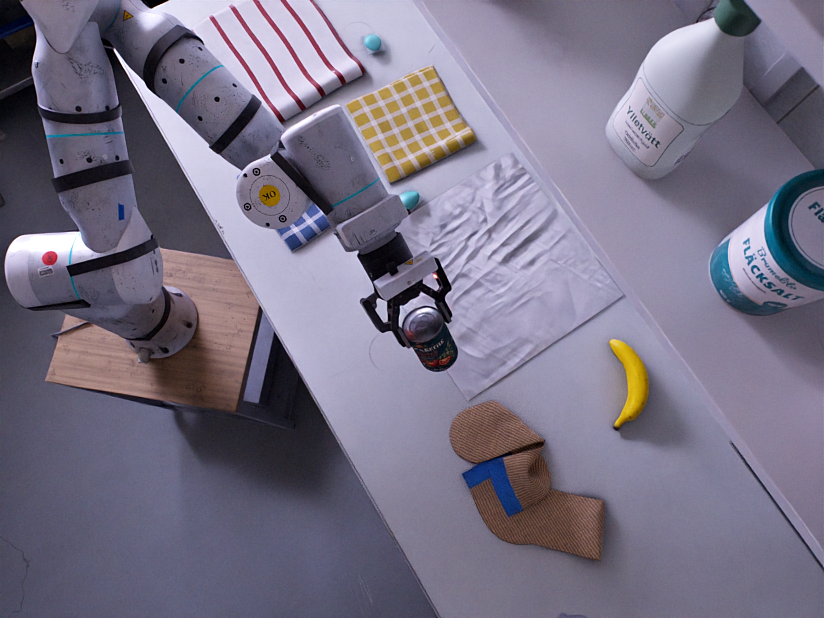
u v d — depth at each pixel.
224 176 1.209
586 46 0.707
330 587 1.854
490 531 1.047
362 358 1.120
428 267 0.862
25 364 2.018
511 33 0.711
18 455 1.946
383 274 0.897
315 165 0.836
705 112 0.537
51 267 0.913
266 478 1.932
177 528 1.893
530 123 0.682
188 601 1.842
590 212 0.656
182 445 1.956
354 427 1.089
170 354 1.304
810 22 0.317
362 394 1.104
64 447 1.952
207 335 1.320
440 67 1.273
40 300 0.936
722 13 0.471
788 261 0.507
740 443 0.602
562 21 0.715
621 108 0.627
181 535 1.888
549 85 0.694
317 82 1.244
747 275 0.570
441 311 0.959
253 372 1.764
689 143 0.594
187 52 0.897
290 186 0.848
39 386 2.000
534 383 1.110
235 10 1.295
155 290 0.984
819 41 0.316
